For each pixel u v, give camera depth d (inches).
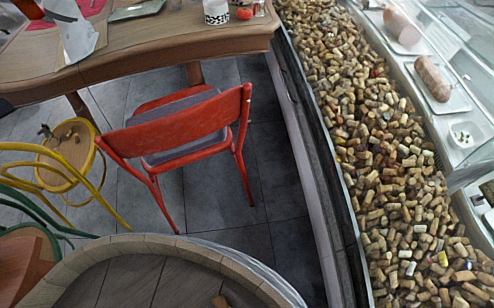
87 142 41.57
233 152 41.93
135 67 40.31
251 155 60.75
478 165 27.86
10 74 35.33
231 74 73.51
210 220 53.49
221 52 41.44
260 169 59.03
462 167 26.82
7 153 62.26
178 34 36.48
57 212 42.83
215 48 40.54
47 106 71.57
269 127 64.44
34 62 36.87
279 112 66.63
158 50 37.96
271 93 69.77
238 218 53.67
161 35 36.67
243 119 31.75
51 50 38.43
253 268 16.17
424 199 26.88
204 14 37.03
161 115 33.42
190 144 37.98
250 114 66.43
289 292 17.50
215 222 53.28
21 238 21.24
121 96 71.02
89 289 15.63
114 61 37.42
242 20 37.78
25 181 32.63
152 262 17.17
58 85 38.11
